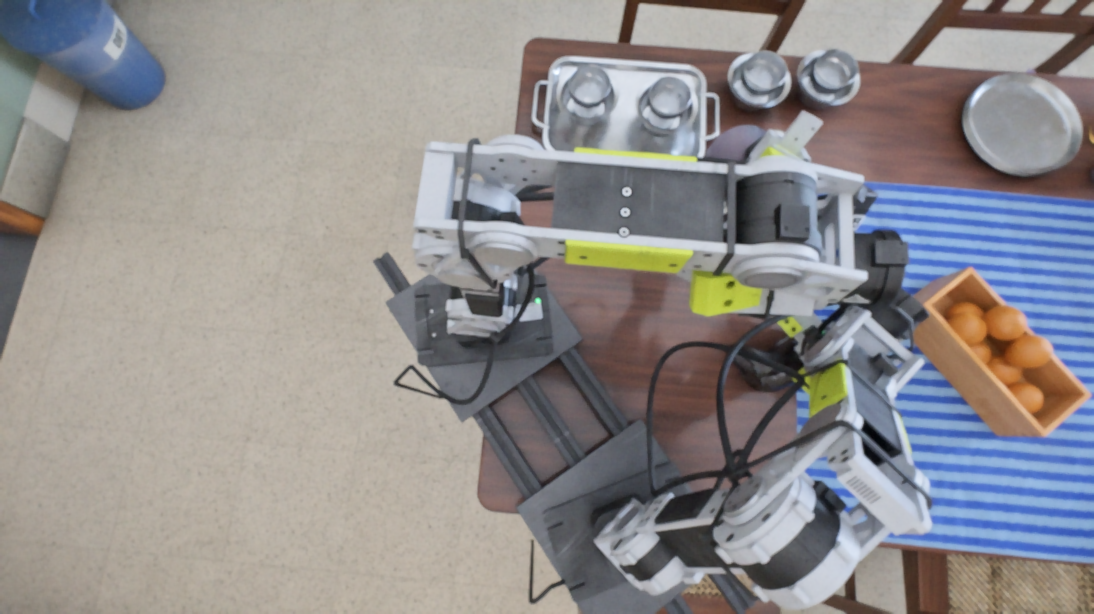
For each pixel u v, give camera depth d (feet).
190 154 5.713
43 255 5.464
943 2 3.681
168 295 5.370
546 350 2.575
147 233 5.516
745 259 1.120
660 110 2.756
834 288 1.185
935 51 5.985
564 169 1.150
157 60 5.968
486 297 1.673
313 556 4.832
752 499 1.269
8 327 5.299
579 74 2.862
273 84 5.900
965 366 2.525
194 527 4.887
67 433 5.073
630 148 2.969
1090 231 2.867
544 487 2.468
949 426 2.642
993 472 2.594
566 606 4.740
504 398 2.676
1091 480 2.585
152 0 6.142
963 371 2.555
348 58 5.971
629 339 2.742
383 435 5.067
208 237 5.506
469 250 1.180
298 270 5.427
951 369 2.614
